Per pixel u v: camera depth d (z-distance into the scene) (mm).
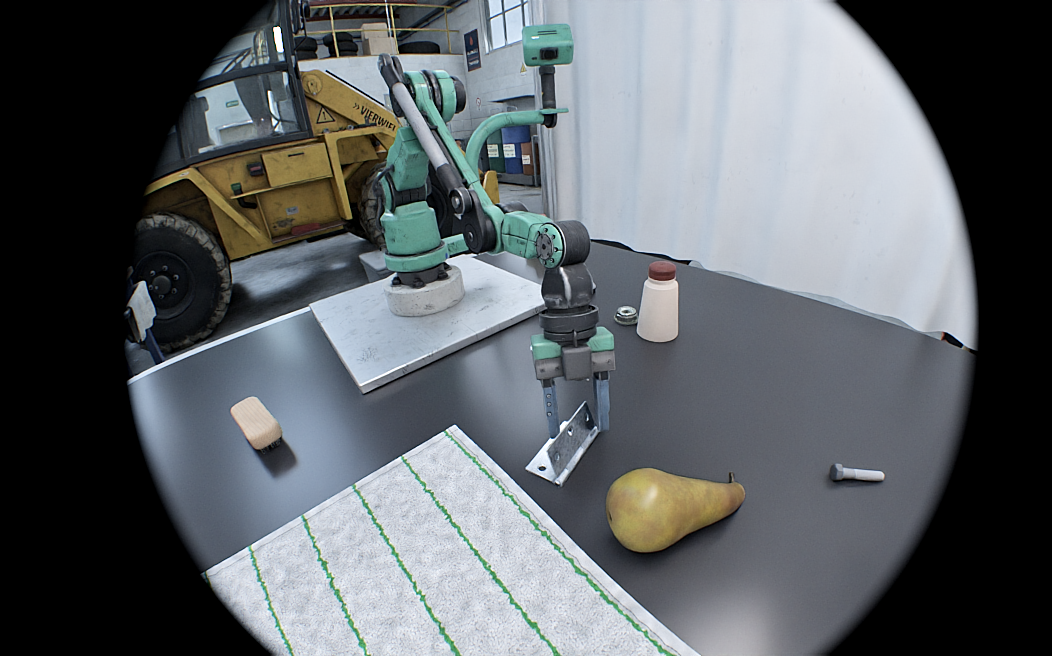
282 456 391
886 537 259
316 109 2754
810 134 548
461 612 248
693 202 772
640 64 727
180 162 2081
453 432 409
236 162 2369
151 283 2152
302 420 444
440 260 638
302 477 365
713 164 708
